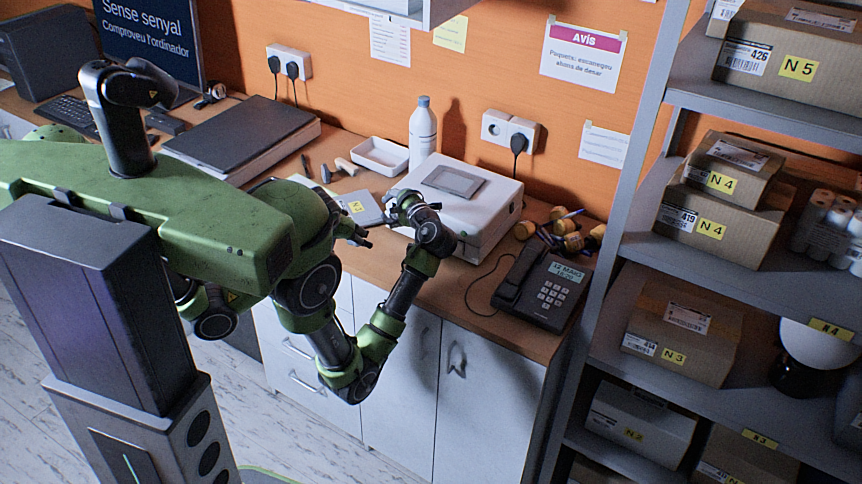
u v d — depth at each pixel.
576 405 1.848
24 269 0.843
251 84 2.372
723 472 1.574
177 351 0.966
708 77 1.114
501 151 1.904
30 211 0.863
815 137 0.998
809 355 1.336
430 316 1.577
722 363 1.414
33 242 0.812
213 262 0.822
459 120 1.928
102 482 1.211
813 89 1.022
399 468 2.187
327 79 2.141
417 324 1.625
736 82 1.083
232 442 2.251
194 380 1.032
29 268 0.836
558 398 1.799
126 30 2.250
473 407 1.690
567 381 1.624
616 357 1.532
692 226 1.279
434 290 1.588
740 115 1.042
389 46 1.920
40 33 2.218
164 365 0.943
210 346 2.594
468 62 1.799
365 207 1.812
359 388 1.275
